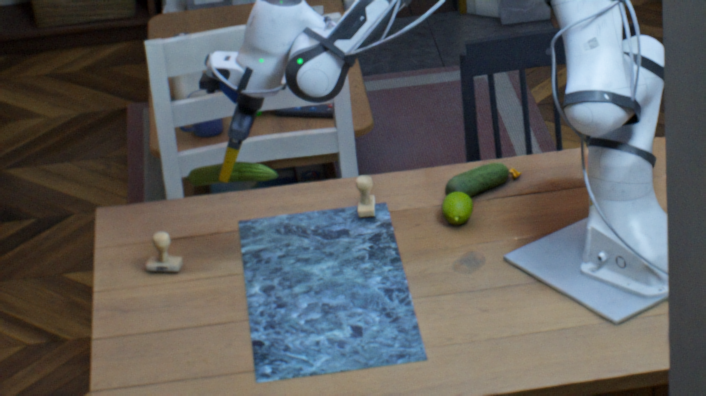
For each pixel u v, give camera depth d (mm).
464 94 3961
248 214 3559
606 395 3074
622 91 3112
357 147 5458
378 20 3127
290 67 3155
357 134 4595
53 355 4508
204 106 3892
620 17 3147
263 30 3203
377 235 3459
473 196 3582
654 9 6300
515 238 3428
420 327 3163
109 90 5923
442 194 3595
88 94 5903
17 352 4527
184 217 3559
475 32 6200
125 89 5924
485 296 3245
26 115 5782
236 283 3325
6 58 6199
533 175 3648
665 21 918
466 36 6173
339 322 3187
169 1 6183
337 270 3349
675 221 947
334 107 3956
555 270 3296
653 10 6292
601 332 3120
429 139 5483
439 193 3600
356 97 4758
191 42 3850
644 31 6135
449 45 6113
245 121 3262
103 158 5483
